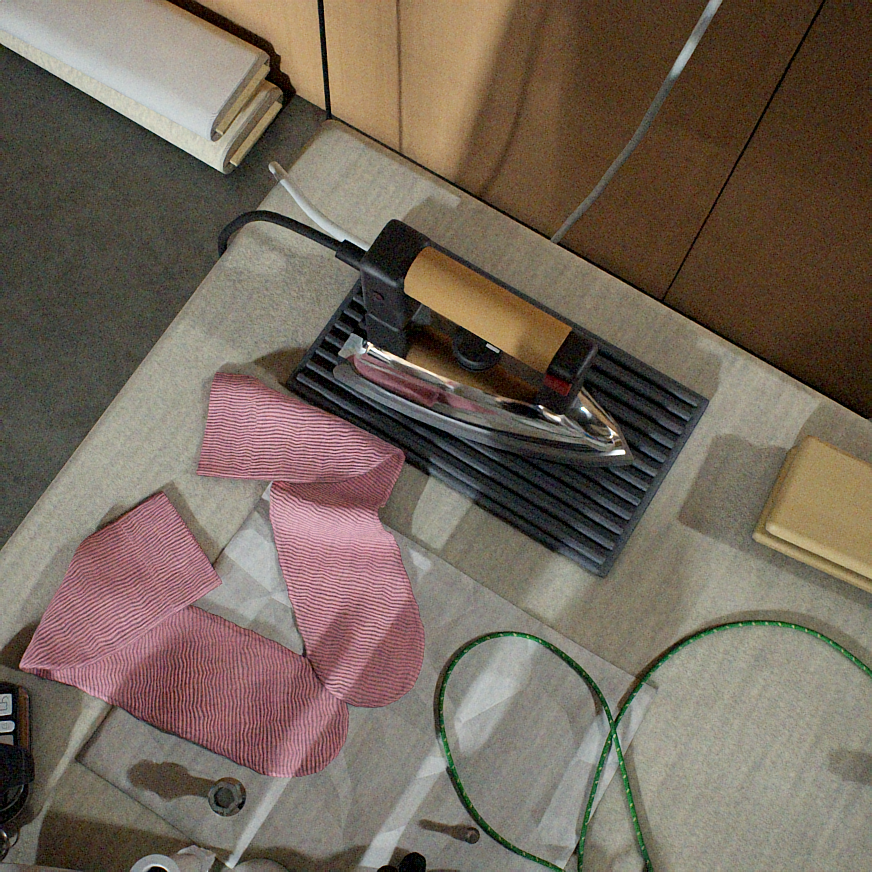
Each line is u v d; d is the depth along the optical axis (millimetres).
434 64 1523
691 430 774
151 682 727
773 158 1291
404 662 731
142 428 779
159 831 706
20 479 1654
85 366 1703
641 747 722
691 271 1611
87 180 1790
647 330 801
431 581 750
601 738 722
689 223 1507
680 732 725
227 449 772
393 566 748
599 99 1381
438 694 729
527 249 818
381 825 707
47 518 761
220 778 714
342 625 737
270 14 1657
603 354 787
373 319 730
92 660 726
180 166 1797
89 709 727
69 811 709
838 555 716
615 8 1223
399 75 1600
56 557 754
